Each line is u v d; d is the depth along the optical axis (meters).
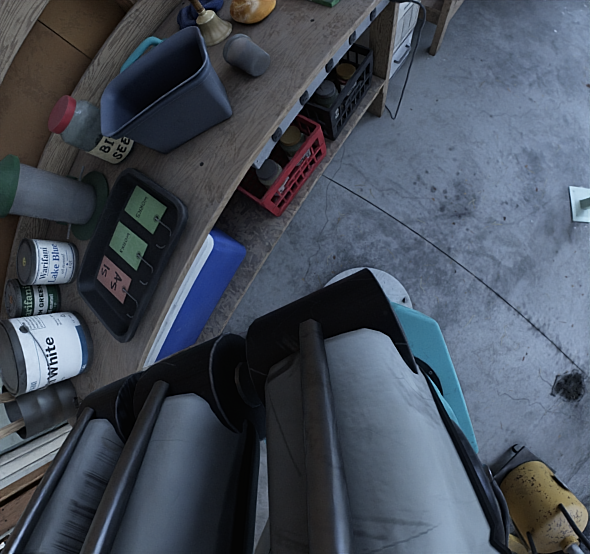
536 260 0.978
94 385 0.512
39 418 0.416
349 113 0.857
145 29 0.425
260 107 0.389
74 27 0.341
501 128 0.982
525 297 1.000
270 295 1.298
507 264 1.020
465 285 1.078
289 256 1.269
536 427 0.976
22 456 0.839
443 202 1.087
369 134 1.152
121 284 0.463
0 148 0.373
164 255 0.394
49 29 0.300
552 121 0.893
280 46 0.377
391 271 1.160
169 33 0.437
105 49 0.388
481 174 1.031
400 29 0.738
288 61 0.374
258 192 0.975
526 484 0.784
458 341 1.092
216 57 0.408
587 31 0.722
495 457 1.035
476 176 1.038
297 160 0.760
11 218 0.493
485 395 1.058
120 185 0.428
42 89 0.382
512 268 1.014
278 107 0.382
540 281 0.975
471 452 0.120
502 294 1.032
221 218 1.021
